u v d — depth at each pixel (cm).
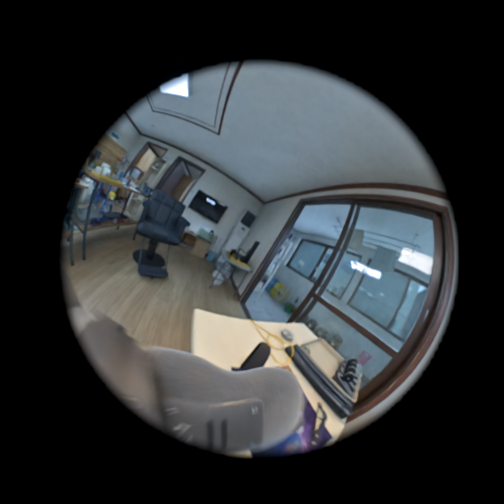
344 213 141.6
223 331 31.5
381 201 54.5
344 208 131.8
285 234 167.9
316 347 45.2
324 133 47.1
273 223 204.9
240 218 269.5
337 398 9.5
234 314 134.9
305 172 118.1
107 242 49.8
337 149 56.2
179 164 179.6
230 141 109.4
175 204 120.8
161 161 137.2
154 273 83.9
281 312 225.1
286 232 167.5
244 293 175.7
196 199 222.7
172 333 56.4
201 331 26.0
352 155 50.7
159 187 173.2
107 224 40.0
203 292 138.2
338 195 101.5
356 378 18.8
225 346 25.8
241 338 32.7
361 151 39.4
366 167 50.2
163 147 120.2
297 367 27.3
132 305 44.9
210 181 225.8
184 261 179.3
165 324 58.5
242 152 131.1
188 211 230.3
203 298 126.4
